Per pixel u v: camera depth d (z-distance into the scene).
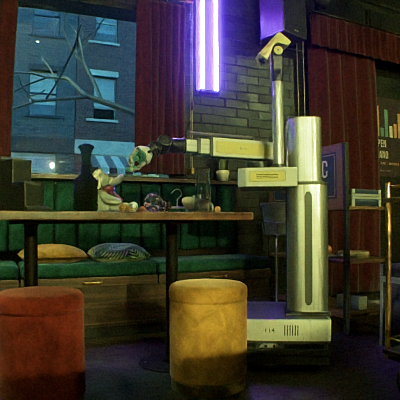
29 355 1.544
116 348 2.552
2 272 2.510
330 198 2.983
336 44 4.018
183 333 1.850
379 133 4.533
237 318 1.867
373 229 4.208
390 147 4.590
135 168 2.042
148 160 2.090
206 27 3.768
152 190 3.435
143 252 2.893
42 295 1.604
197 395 1.819
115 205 2.102
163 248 3.475
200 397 1.815
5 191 1.846
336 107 4.098
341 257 3.028
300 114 4.141
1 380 1.578
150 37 3.459
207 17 3.775
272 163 2.390
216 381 1.814
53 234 3.142
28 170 1.866
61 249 2.756
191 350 1.829
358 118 4.225
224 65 3.839
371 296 4.247
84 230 3.219
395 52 4.325
